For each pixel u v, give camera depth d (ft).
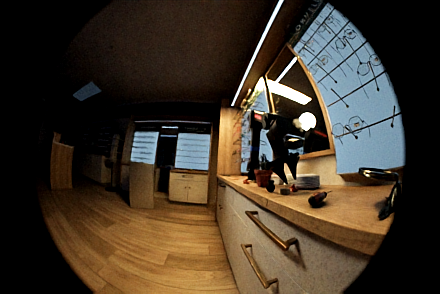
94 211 2.219
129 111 8.230
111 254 0.948
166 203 6.543
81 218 1.209
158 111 8.604
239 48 3.837
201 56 4.507
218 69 5.552
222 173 5.139
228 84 6.948
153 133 8.069
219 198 4.271
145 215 4.074
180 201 6.743
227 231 2.382
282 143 1.110
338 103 0.764
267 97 2.958
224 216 2.961
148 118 7.546
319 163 1.333
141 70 4.744
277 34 1.393
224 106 5.685
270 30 1.337
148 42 2.819
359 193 0.323
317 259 0.220
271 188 1.077
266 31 1.393
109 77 4.065
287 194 0.914
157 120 7.667
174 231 3.383
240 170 5.264
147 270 1.113
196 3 1.189
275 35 1.451
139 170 5.032
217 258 2.146
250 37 3.023
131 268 0.922
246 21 2.125
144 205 4.874
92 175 5.454
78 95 3.371
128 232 2.302
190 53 4.229
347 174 0.677
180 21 2.080
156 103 8.691
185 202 6.776
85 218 1.403
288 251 0.482
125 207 4.111
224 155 5.278
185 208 6.218
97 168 5.691
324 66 0.770
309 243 0.348
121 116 8.038
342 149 0.792
